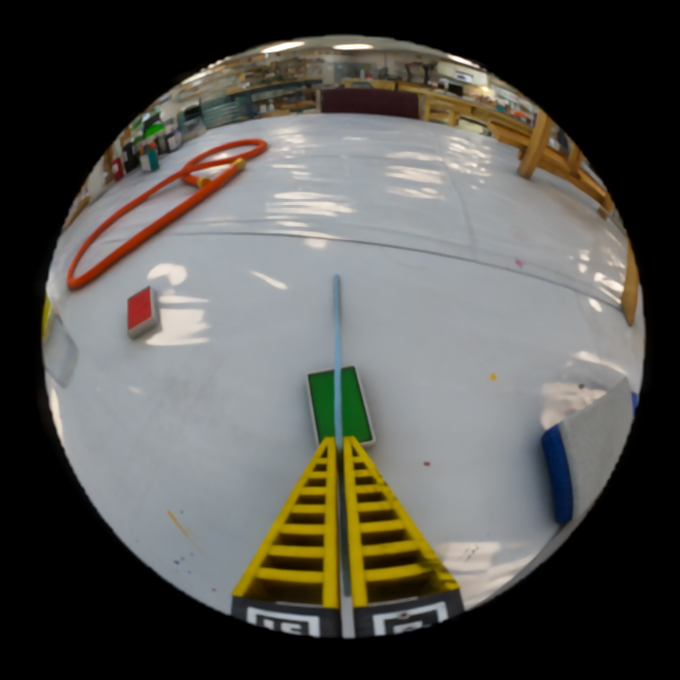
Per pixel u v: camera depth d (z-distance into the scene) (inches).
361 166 13.89
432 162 14.94
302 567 2.08
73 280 8.62
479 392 6.03
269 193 11.96
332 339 7.00
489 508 4.41
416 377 6.34
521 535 3.84
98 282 8.95
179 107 138.05
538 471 4.73
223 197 12.16
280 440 5.47
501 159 18.00
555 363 6.39
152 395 5.98
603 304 7.83
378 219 10.23
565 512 3.40
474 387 6.12
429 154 16.06
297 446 5.40
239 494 4.75
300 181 12.67
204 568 3.59
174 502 4.46
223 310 7.61
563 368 6.26
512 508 4.31
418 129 21.75
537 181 15.75
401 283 8.10
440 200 11.47
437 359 6.61
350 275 8.31
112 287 8.65
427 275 8.32
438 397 6.00
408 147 16.86
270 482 4.94
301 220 10.25
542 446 4.96
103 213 14.82
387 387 6.21
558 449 4.32
